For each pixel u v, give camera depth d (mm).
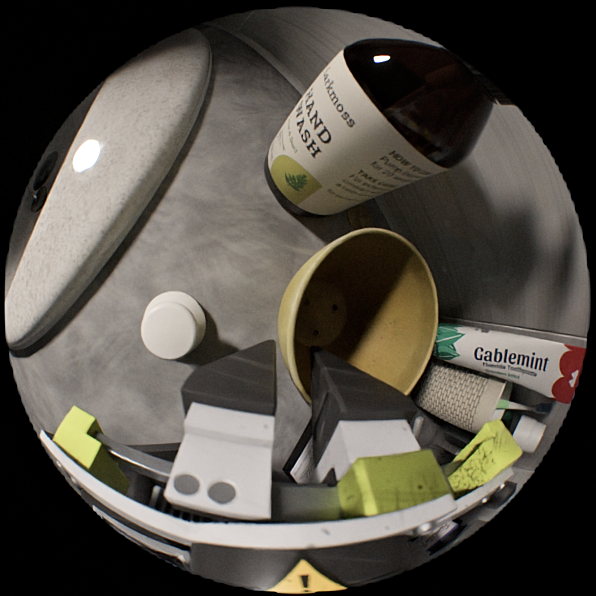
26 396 64
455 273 172
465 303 181
